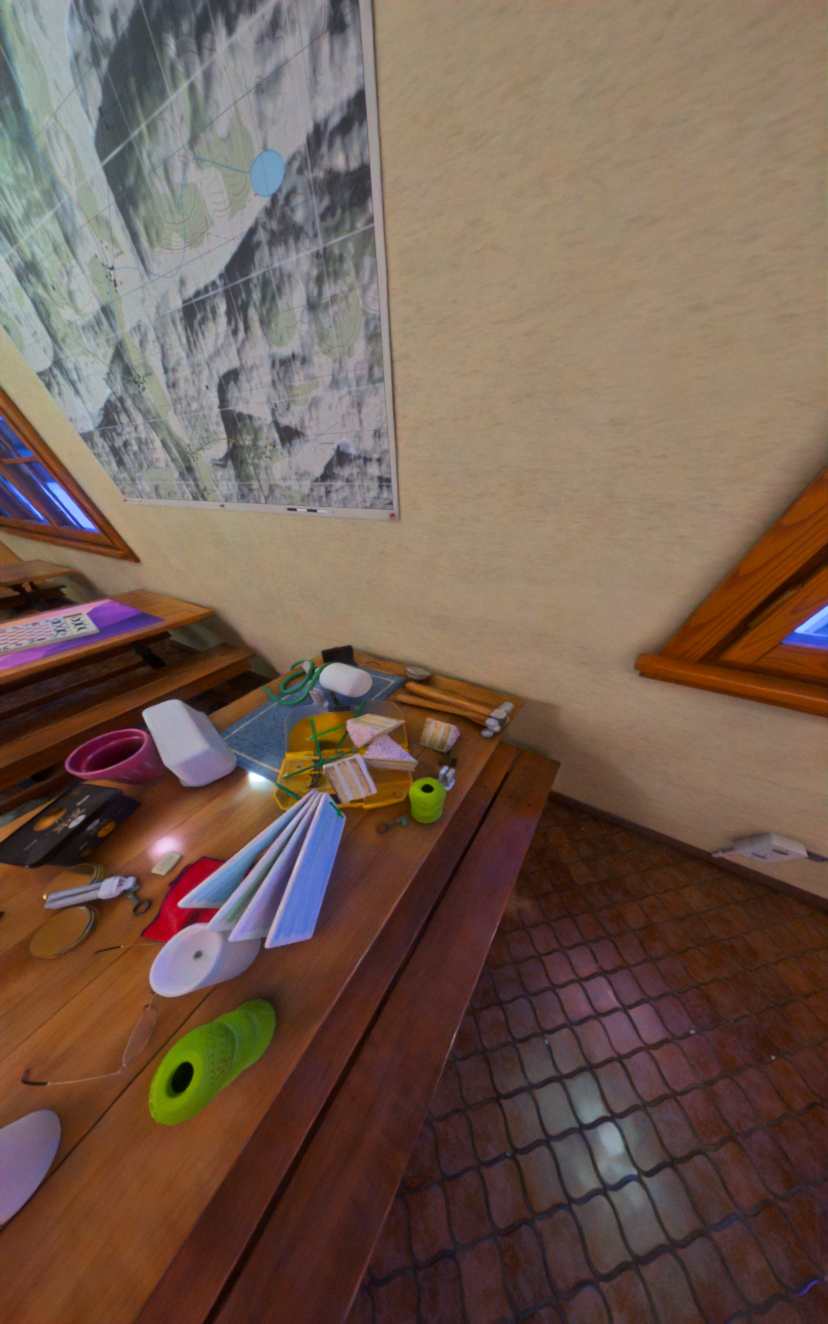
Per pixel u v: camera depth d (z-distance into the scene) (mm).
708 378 370
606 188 317
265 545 1016
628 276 347
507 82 302
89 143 487
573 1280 542
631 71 274
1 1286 257
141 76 411
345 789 582
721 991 835
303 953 431
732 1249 561
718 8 244
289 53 347
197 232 503
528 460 513
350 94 347
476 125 326
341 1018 548
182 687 1418
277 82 364
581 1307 525
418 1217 590
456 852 781
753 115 264
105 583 2237
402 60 320
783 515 409
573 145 309
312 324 518
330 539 857
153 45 388
